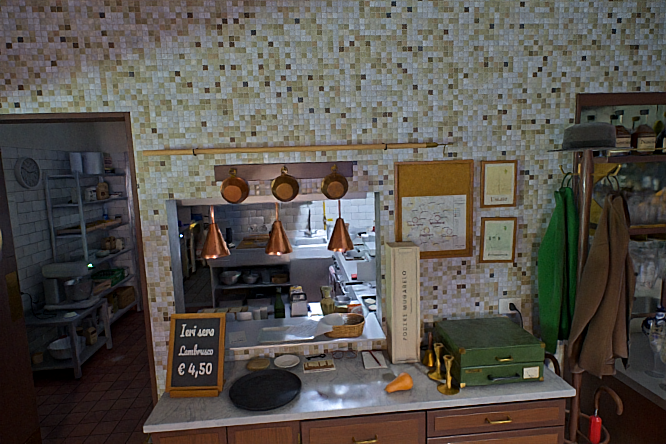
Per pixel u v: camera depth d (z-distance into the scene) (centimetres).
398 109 186.7
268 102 181.1
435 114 188.5
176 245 195.4
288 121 182.9
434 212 193.3
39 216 390.1
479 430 160.9
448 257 196.5
